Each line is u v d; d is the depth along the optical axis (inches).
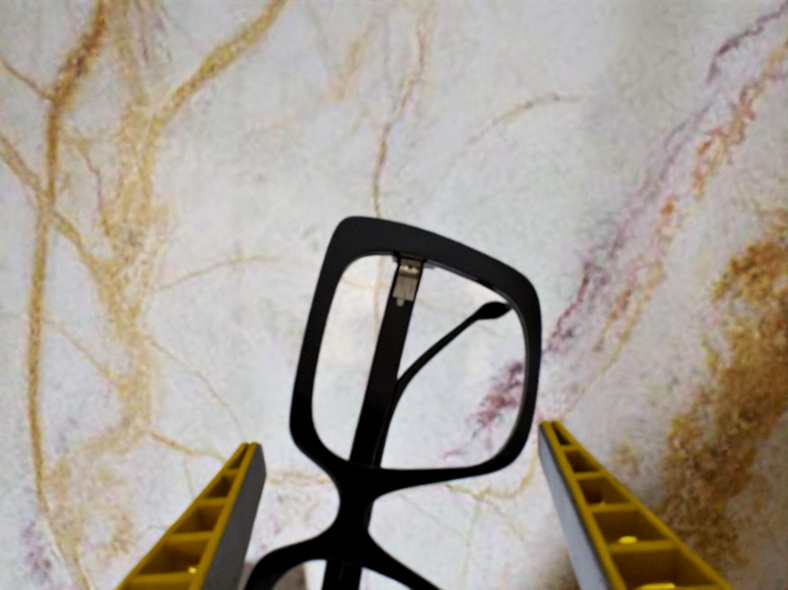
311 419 5.62
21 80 11.55
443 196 11.36
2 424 12.14
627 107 11.08
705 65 10.95
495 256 11.41
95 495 12.17
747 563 11.67
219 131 11.46
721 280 11.25
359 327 11.64
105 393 11.99
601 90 11.07
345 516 5.38
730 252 11.21
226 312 11.74
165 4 11.31
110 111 11.52
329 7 11.18
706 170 11.10
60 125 11.59
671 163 11.12
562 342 11.49
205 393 11.89
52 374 12.01
